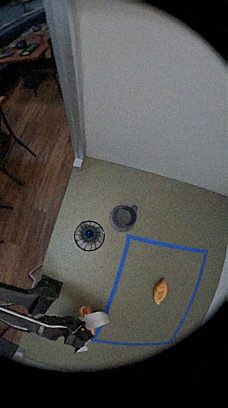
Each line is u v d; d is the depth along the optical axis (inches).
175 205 22.17
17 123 73.89
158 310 16.68
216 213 20.64
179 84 8.62
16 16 75.19
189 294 16.69
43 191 60.17
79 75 10.71
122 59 8.64
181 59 6.64
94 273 20.06
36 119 73.40
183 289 17.28
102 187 24.32
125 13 5.09
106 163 25.65
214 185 19.97
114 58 8.77
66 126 69.99
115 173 24.92
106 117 15.54
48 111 74.54
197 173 19.08
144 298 17.84
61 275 20.31
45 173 62.71
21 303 12.73
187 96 9.24
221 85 6.46
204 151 14.20
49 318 10.89
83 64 10.04
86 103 14.38
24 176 63.13
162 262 19.47
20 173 63.78
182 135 13.66
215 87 6.97
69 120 15.66
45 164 64.12
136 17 5.12
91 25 6.61
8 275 49.82
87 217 22.95
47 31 61.08
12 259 51.97
